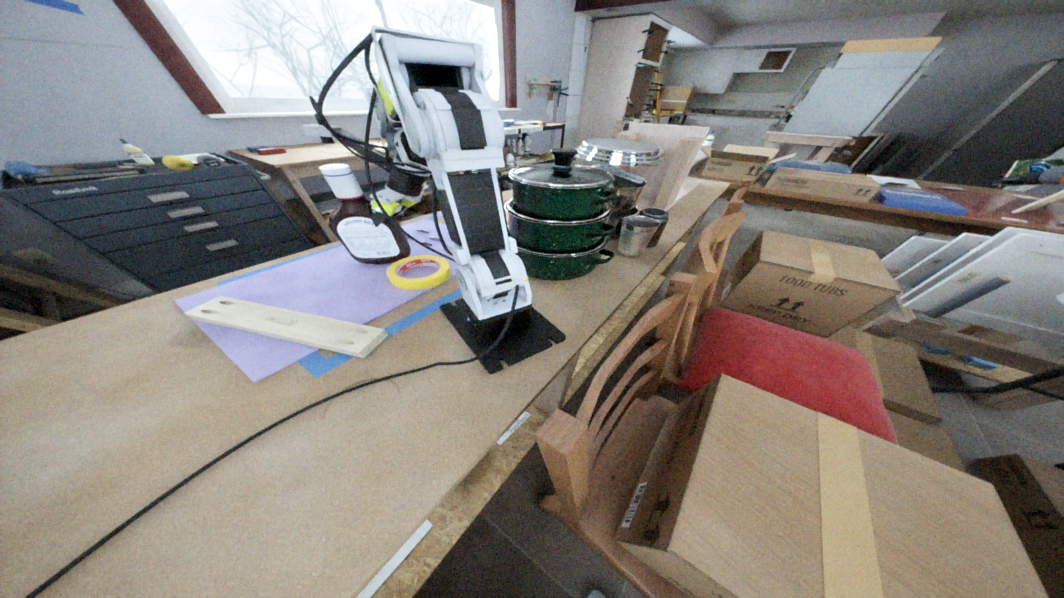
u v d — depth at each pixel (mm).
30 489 249
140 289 1606
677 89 5420
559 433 235
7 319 942
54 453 274
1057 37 3561
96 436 288
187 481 255
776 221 2873
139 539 224
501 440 854
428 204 2626
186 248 1158
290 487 255
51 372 350
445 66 268
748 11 3764
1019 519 818
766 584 285
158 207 1046
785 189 1458
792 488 357
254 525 232
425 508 245
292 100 1761
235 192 1183
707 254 531
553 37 2948
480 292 337
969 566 300
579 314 467
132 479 257
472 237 316
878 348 1056
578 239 475
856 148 4857
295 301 472
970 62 3981
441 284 530
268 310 427
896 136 4757
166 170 1119
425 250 634
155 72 1299
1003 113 3333
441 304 480
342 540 226
